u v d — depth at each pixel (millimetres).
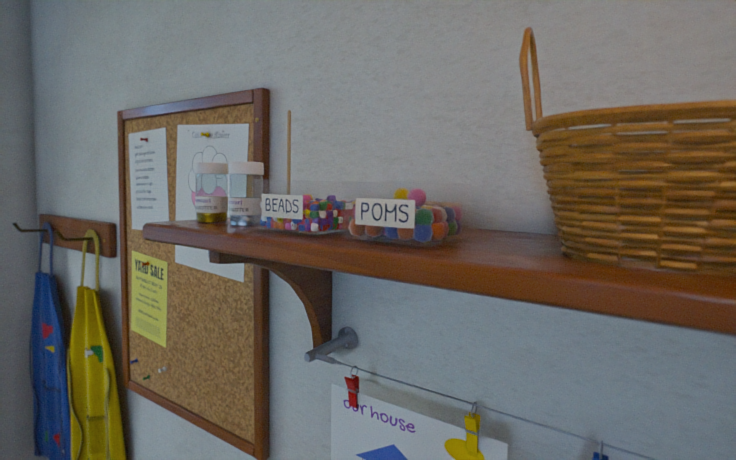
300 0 607
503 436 475
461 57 480
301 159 620
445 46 490
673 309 201
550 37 428
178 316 794
